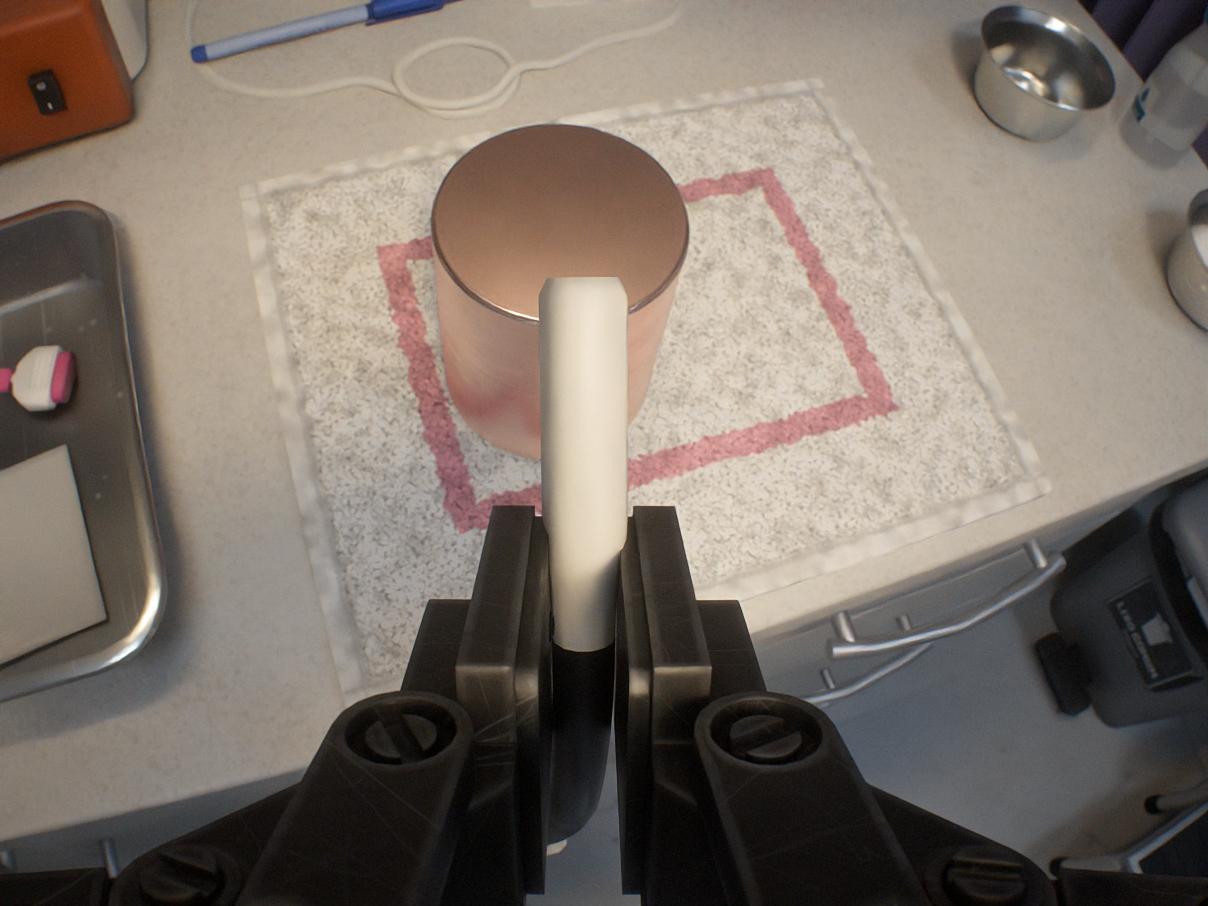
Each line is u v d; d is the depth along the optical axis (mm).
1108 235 440
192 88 425
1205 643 950
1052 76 475
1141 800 1178
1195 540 958
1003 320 408
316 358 363
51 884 63
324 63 438
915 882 58
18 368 339
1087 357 404
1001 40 466
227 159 407
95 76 366
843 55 474
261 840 68
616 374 101
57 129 382
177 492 338
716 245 403
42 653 306
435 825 64
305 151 412
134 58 403
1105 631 1163
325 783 68
